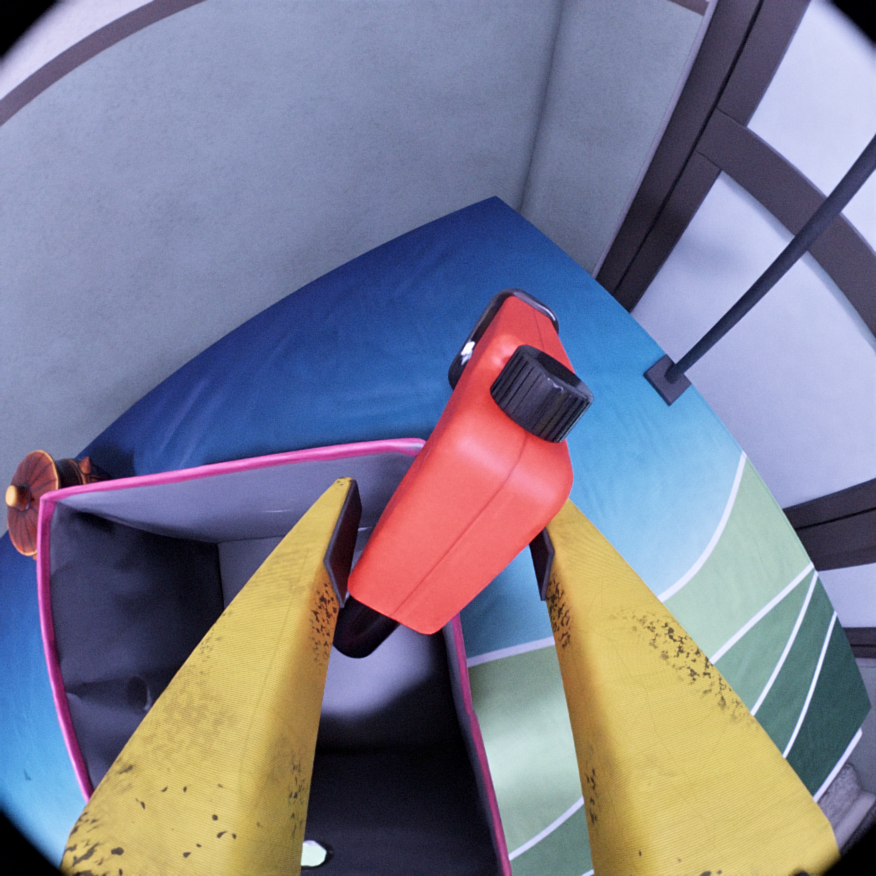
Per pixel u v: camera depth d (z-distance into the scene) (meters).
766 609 0.415
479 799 0.221
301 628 0.063
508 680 0.395
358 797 0.243
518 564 0.442
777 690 0.369
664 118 0.473
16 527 0.261
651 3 0.301
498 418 0.073
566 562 0.075
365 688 0.377
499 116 0.626
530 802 0.336
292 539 0.085
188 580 0.339
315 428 0.489
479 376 0.091
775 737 0.340
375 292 0.562
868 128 0.201
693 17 0.274
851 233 0.328
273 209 0.539
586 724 0.051
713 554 0.445
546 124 0.681
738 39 0.263
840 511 0.577
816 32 0.158
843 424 0.520
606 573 0.071
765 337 0.616
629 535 0.454
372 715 0.366
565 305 0.565
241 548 0.424
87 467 0.348
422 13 0.353
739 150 0.417
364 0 0.298
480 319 0.201
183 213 0.433
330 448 0.190
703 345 0.422
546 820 0.325
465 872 0.136
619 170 0.627
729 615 0.416
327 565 0.081
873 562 0.508
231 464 0.186
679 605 0.423
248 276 0.620
